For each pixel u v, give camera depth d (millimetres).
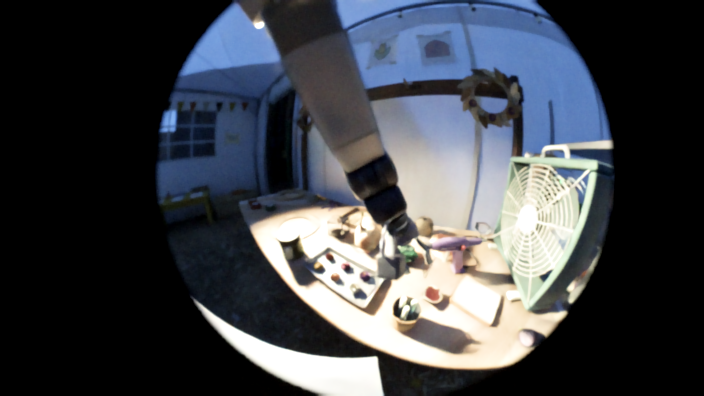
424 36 547
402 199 157
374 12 597
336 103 81
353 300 237
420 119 670
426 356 97
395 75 682
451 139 618
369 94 693
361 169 141
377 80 731
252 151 1937
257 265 743
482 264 335
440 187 676
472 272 311
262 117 1732
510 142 480
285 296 580
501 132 495
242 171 1771
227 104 1224
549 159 183
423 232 534
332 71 66
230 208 1279
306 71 59
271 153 3175
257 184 2082
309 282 266
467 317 168
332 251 410
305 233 489
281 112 3222
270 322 332
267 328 280
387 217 155
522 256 263
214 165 1206
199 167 920
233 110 1376
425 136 674
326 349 301
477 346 88
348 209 804
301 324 416
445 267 355
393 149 756
